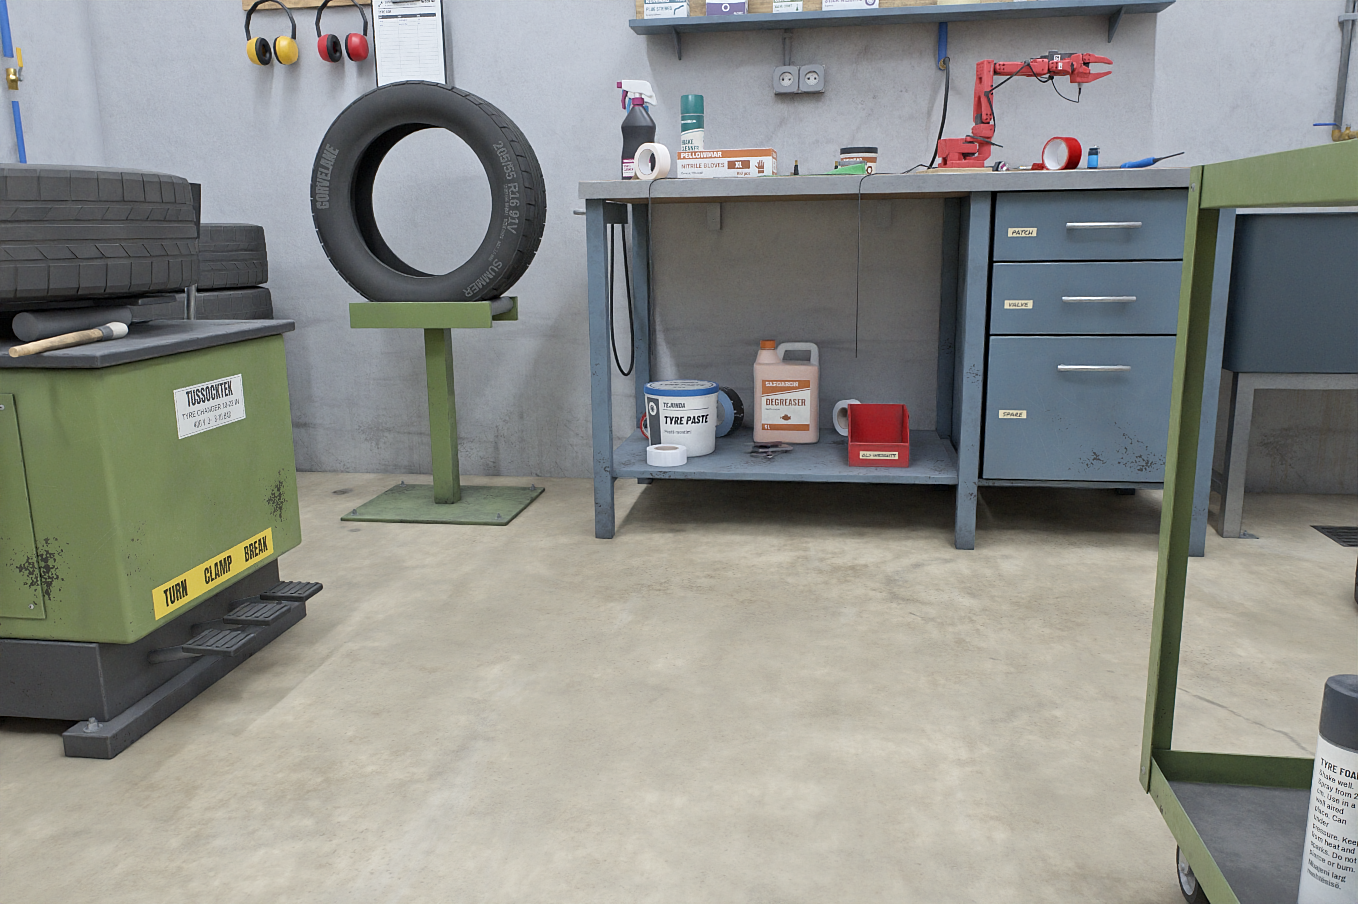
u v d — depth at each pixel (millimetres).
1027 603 2222
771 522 2863
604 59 3135
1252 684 1817
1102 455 2503
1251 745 1606
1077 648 1983
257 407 1950
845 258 3147
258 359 1950
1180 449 1192
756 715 1729
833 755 1595
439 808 1464
